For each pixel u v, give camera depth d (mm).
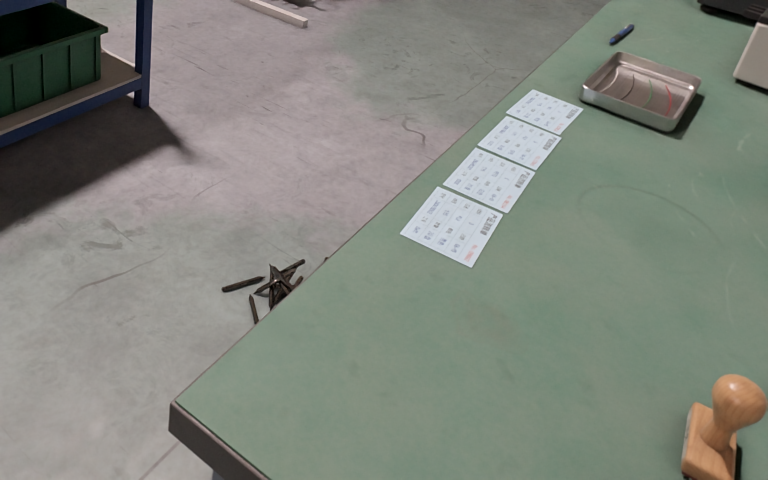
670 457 501
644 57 1193
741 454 510
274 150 2342
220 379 517
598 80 1072
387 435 491
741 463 503
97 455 1325
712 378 571
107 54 2535
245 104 2600
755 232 764
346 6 3653
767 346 611
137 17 2344
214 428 481
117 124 2377
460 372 548
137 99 2481
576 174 830
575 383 551
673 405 542
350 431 491
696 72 1159
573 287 651
